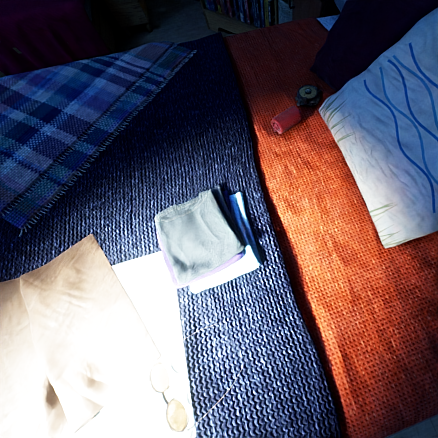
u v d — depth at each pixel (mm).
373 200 485
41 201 538
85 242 503
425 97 385
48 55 1485
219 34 781
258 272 471
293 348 416
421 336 430
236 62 748
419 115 394
